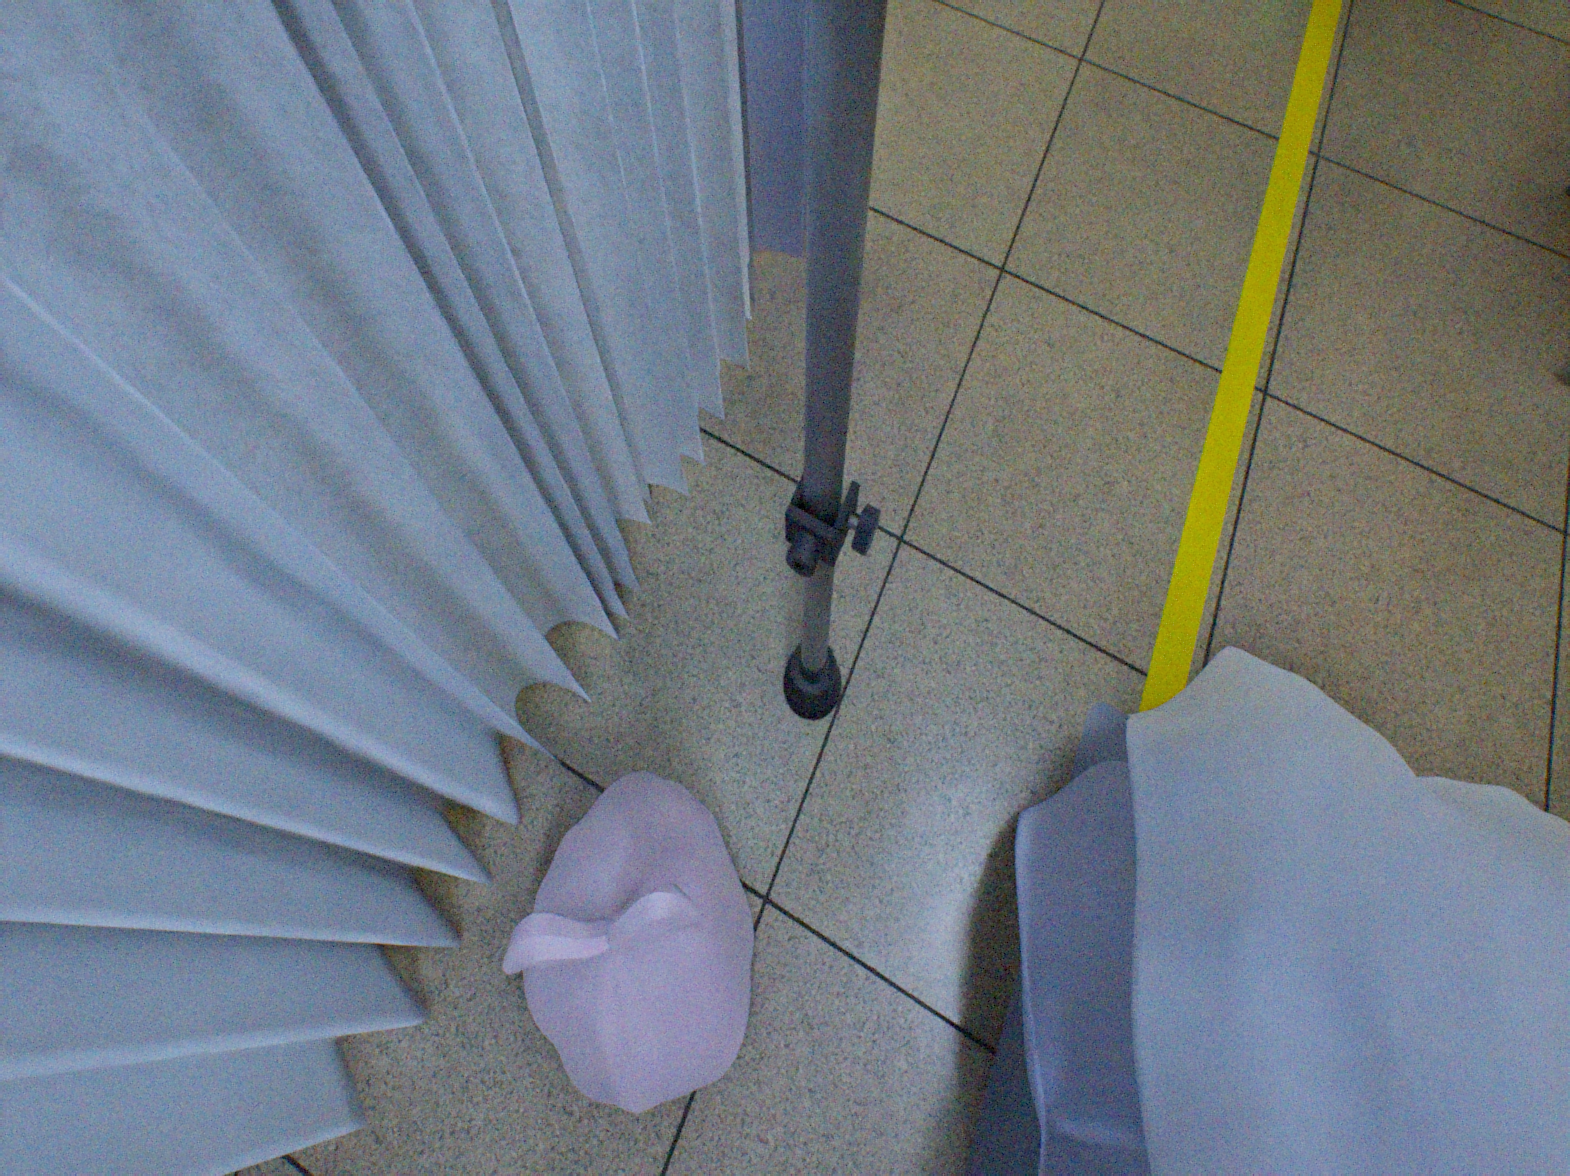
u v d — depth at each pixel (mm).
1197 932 585
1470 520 1052
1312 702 686
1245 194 1243
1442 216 1226
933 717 966
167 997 521
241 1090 662
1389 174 1255
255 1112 664
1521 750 950
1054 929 738
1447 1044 482
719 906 752
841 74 296
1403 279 1186
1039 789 937
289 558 520
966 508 1061
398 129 472
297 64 354
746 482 1076
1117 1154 613
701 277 866
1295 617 1008
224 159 415
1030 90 1320
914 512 1060
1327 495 1066
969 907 894
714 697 976
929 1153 815
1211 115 1299
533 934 601
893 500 1066
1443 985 500
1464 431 1098
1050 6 1388
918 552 1040
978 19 1378
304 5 363
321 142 396
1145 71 1334
